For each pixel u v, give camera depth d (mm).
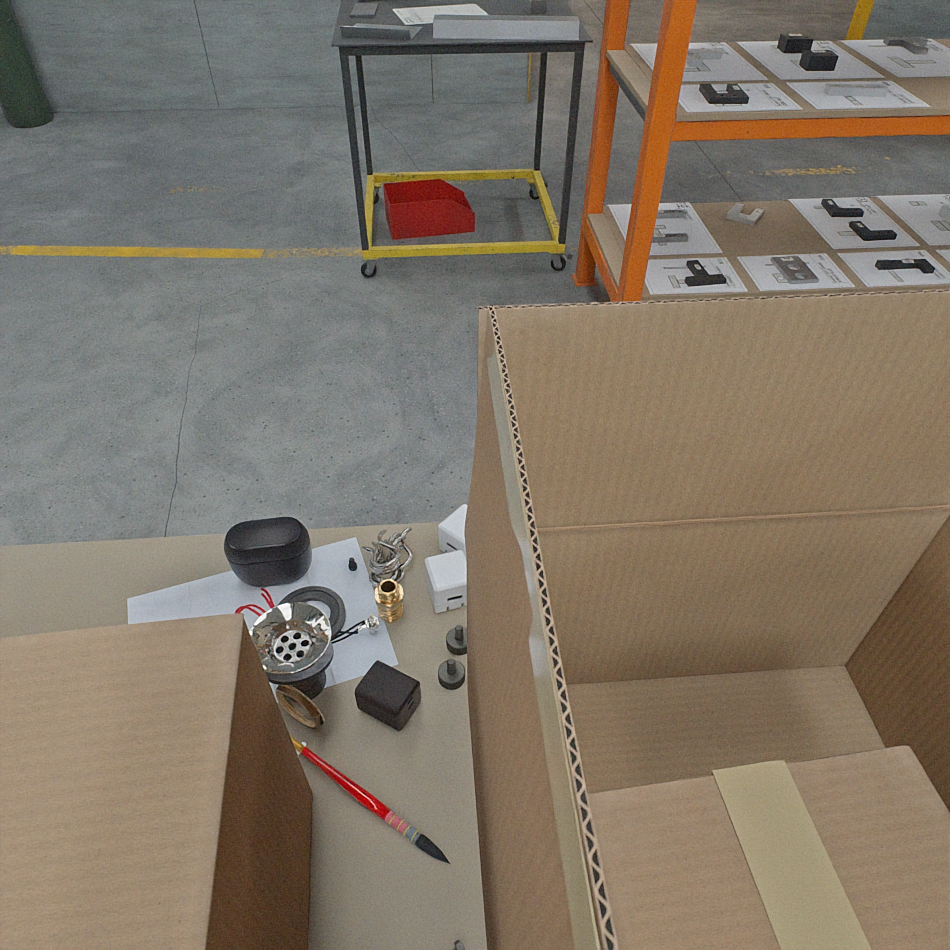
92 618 715
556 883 219
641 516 506
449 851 564
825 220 2504
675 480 482
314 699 655
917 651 572
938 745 553
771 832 428
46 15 3721
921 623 566
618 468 469
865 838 428
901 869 416
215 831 328
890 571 574
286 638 642
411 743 626
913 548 554
